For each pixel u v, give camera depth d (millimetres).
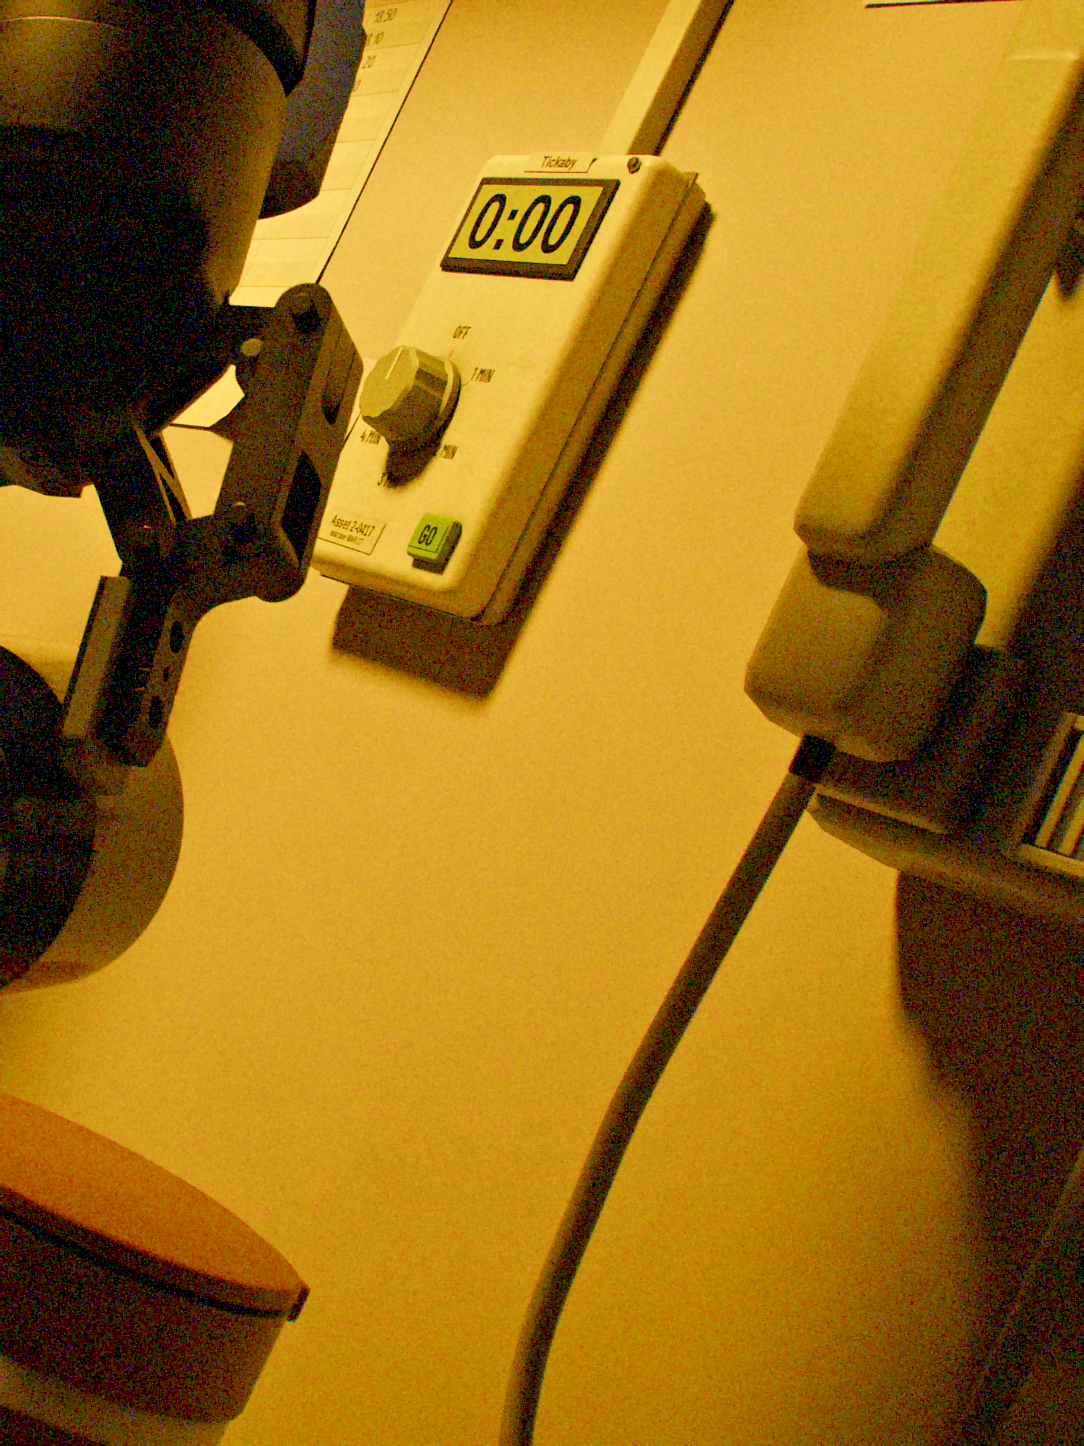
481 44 1054
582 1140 706
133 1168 693
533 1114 727
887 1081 630
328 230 1083
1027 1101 594
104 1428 612
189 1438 632
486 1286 710
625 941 730
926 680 587
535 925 765
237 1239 661
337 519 906
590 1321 672
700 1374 634
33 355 515
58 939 487
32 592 1153
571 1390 666
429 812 834
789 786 598
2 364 516
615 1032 716
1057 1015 599
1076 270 650
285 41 547
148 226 522
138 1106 890
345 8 574
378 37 1132
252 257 1130
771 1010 672
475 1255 719
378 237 1047
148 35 523
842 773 616
